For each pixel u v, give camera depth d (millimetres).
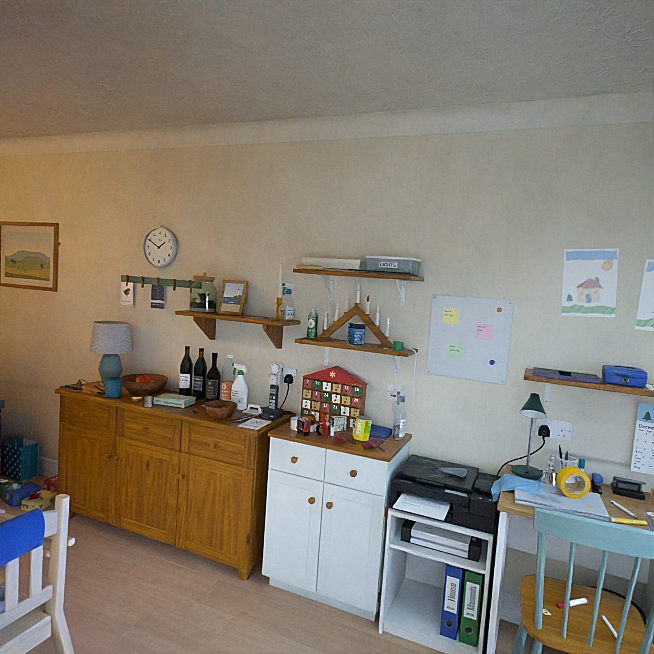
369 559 2242
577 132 2181
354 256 2621
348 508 2269
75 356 3486
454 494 2081
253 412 2689
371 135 2547
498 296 2343
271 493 2432
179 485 2633
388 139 2518
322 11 1567
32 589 1342
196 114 2676
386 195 2536
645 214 2095
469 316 2389
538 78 1945
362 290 2613
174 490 2648
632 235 2117
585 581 2255
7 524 1254
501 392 2359
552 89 2039
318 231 2697
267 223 2821
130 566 2596
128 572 2544
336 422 2481
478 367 2384
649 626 1529
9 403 3790
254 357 2899
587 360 2207
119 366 3131
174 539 2664
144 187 3165
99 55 2017
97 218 3339
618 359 2160
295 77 2092
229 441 2491
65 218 3458
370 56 1850
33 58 2098
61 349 3538
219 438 2515
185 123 2853
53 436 3614
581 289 2201
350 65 1940
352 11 1555
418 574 2539
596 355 2192
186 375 2953
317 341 2521
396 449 2285
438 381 2476
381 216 2552
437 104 2286
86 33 1835
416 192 2474
